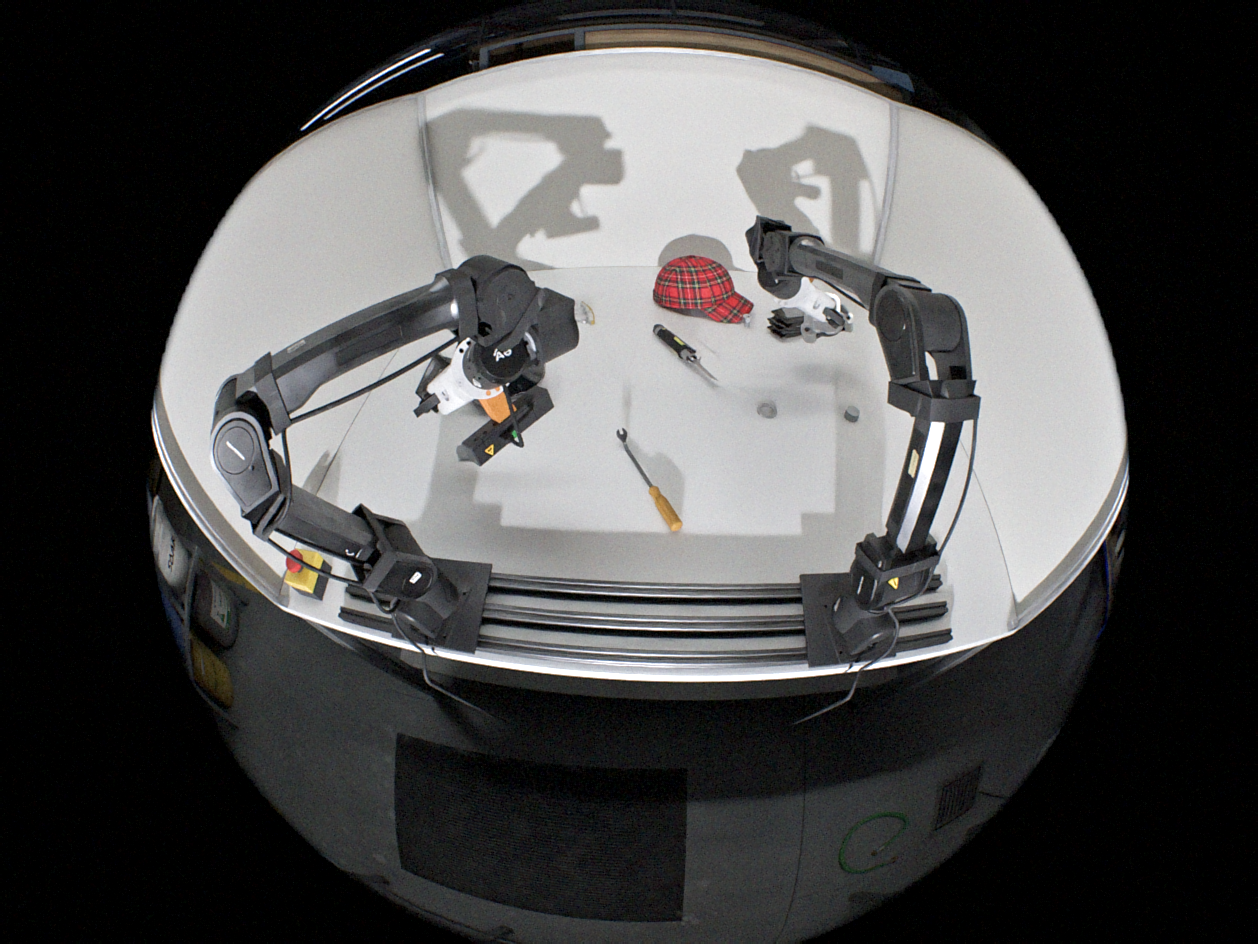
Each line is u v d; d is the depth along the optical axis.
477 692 1.173
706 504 0.696
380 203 0.763
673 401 0.843
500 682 0.983
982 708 0.983
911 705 1.068
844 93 0.649
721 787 0.989
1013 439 0.578
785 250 0.507
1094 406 0.298
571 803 0.961
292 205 0.444
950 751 0.916
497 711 1.139
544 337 0.430
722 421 0.808
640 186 1.014
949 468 0.339
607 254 1.196
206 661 0.796
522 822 0.911
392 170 0.753
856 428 0.796
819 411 0.824
